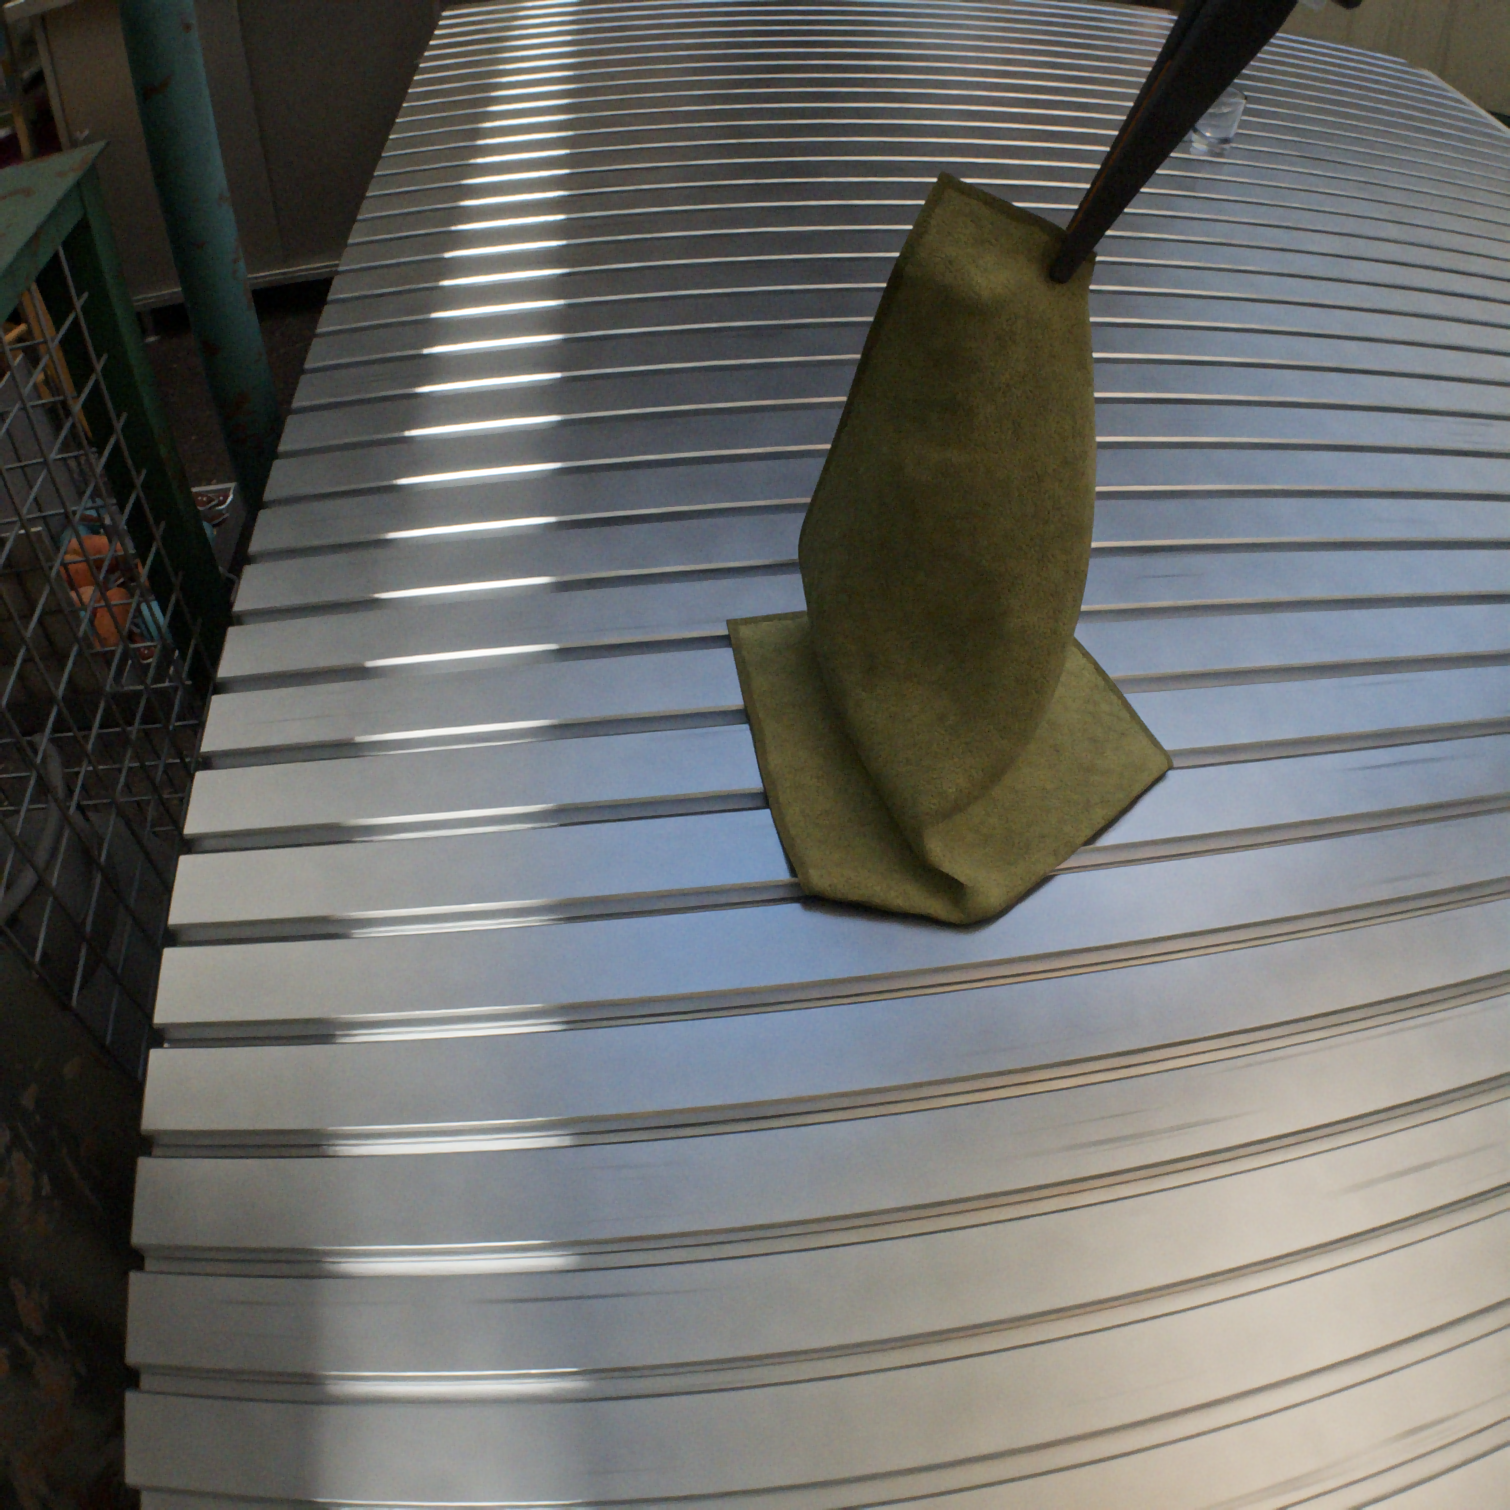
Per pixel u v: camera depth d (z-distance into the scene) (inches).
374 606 21.37
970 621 16.38
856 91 38.64
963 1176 14.70
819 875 17.17
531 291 28.30
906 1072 15.64
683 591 21.34
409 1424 12.34
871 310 27.83
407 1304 13.34
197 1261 13.84
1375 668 21.01
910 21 45.14
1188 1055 16.28
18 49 77.36
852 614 17.58
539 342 26.92
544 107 37.16
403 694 19.69
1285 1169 14.62
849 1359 13.56
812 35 43.05
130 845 34.71
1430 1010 16.63
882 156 34.32
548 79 39.23
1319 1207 14.23
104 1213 16.68
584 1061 15.64
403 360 26.67
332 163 77.51
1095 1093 15.43
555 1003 16.18
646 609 21.04
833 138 35.23
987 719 16.59
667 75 39.28
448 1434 12.30
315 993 16.09
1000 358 14.45
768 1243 14.55
